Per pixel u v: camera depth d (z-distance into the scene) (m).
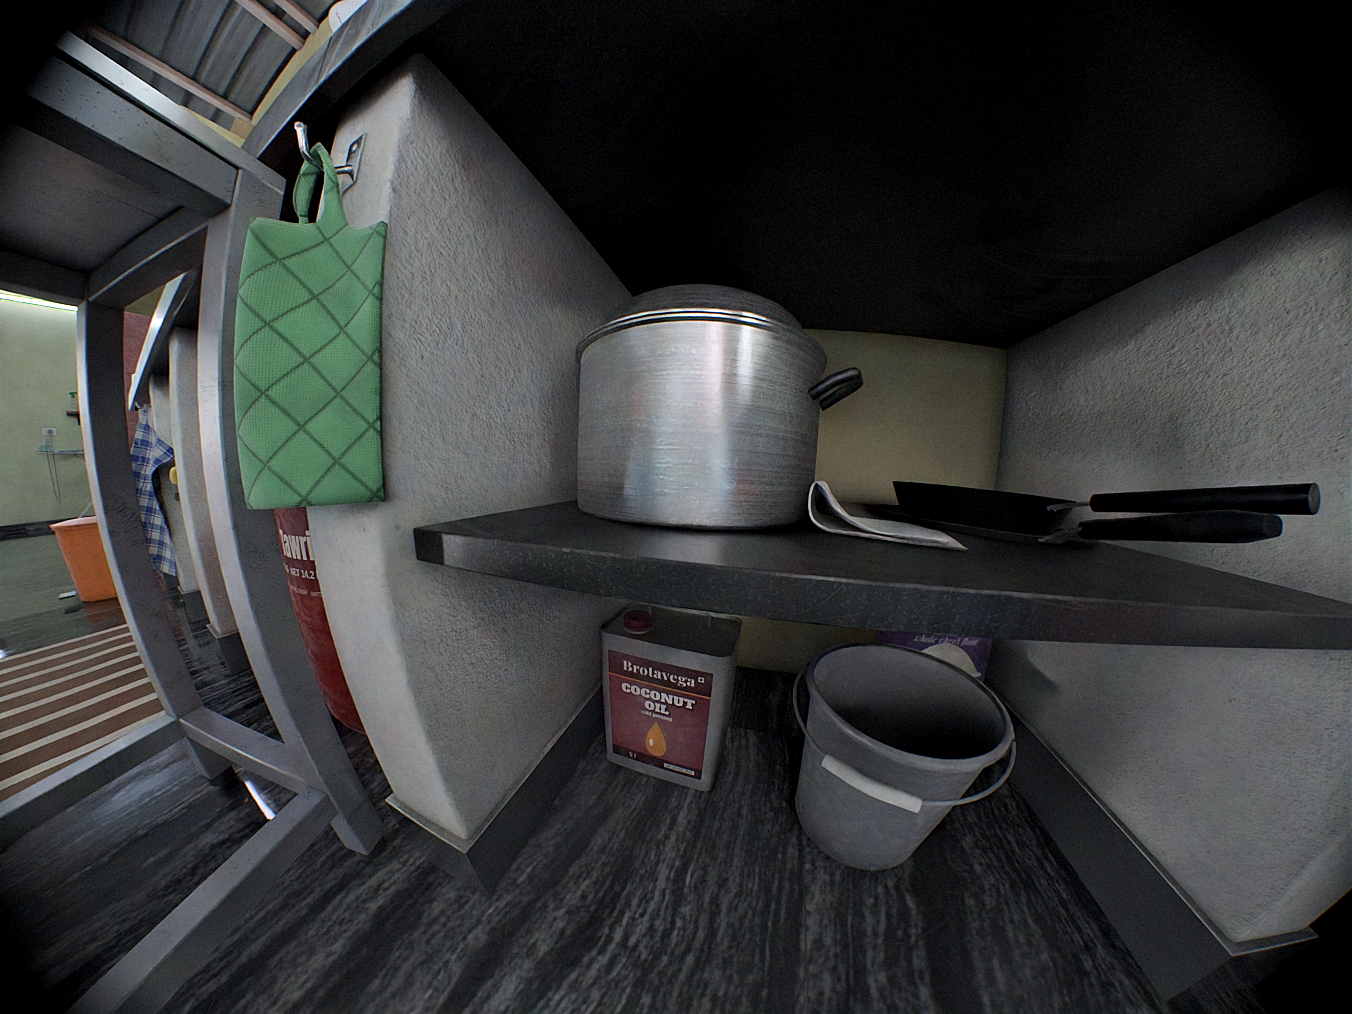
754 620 0.732
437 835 0.236
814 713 0.340
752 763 0.473
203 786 0.238
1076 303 0.293
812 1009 0.161
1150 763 0.186
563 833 0.339
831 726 0.301
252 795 0.260
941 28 0.085
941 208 0.229
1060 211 0.179
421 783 0.232
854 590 0.137
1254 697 0.112
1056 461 0.384
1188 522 0.104
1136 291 0.216
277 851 0.153
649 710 0.420
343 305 0.139
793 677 0.714
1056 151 0.130
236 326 0.106
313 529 0.196
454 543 0.192
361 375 0.150
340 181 0.137
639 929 0.237
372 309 0.142
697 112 0.176
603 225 0.323
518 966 0.188
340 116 0.128
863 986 0.173
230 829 0.210
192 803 0.212
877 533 0.232
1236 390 0.135
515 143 0.196
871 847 0.274
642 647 0.404
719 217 0.305
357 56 0.088
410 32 0.085
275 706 0.194
